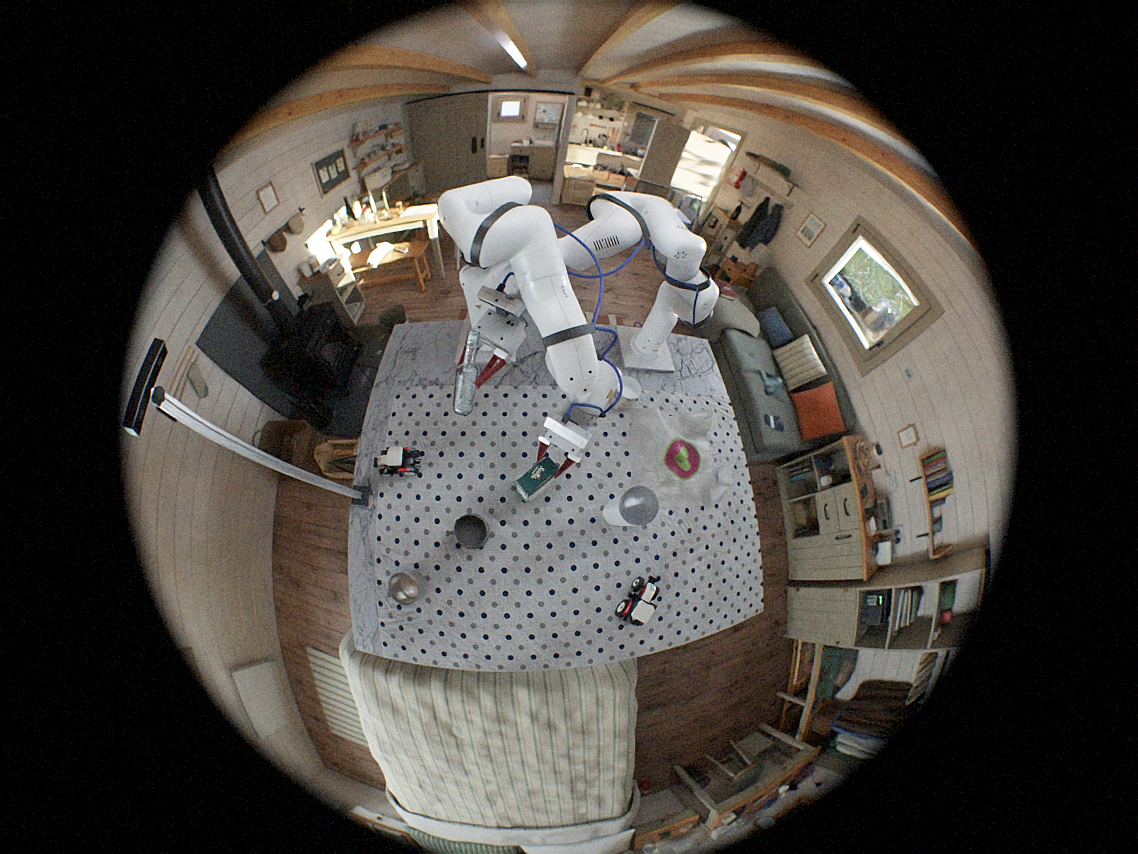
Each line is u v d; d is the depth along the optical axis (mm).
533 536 674
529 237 323
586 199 3236
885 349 993
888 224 564
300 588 1034
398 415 739
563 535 686
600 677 811
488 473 720
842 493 1218
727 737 939
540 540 672
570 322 385
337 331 1460
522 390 834
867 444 1238
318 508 1297
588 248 421
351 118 702
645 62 694
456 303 2122
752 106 789
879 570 880
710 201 2716
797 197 1354
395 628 502
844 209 914
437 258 1995
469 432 756
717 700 1129
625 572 668
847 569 1028
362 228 1433
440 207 303
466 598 580
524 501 706
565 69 1126
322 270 1259
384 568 565
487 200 318
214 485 618
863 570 886
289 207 778
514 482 722
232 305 633
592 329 404
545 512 703
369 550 575
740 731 956
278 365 1225
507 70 1002
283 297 1113
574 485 744
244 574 706
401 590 537
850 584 977
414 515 640
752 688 1161
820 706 682
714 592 667
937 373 555
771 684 1164
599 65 959
